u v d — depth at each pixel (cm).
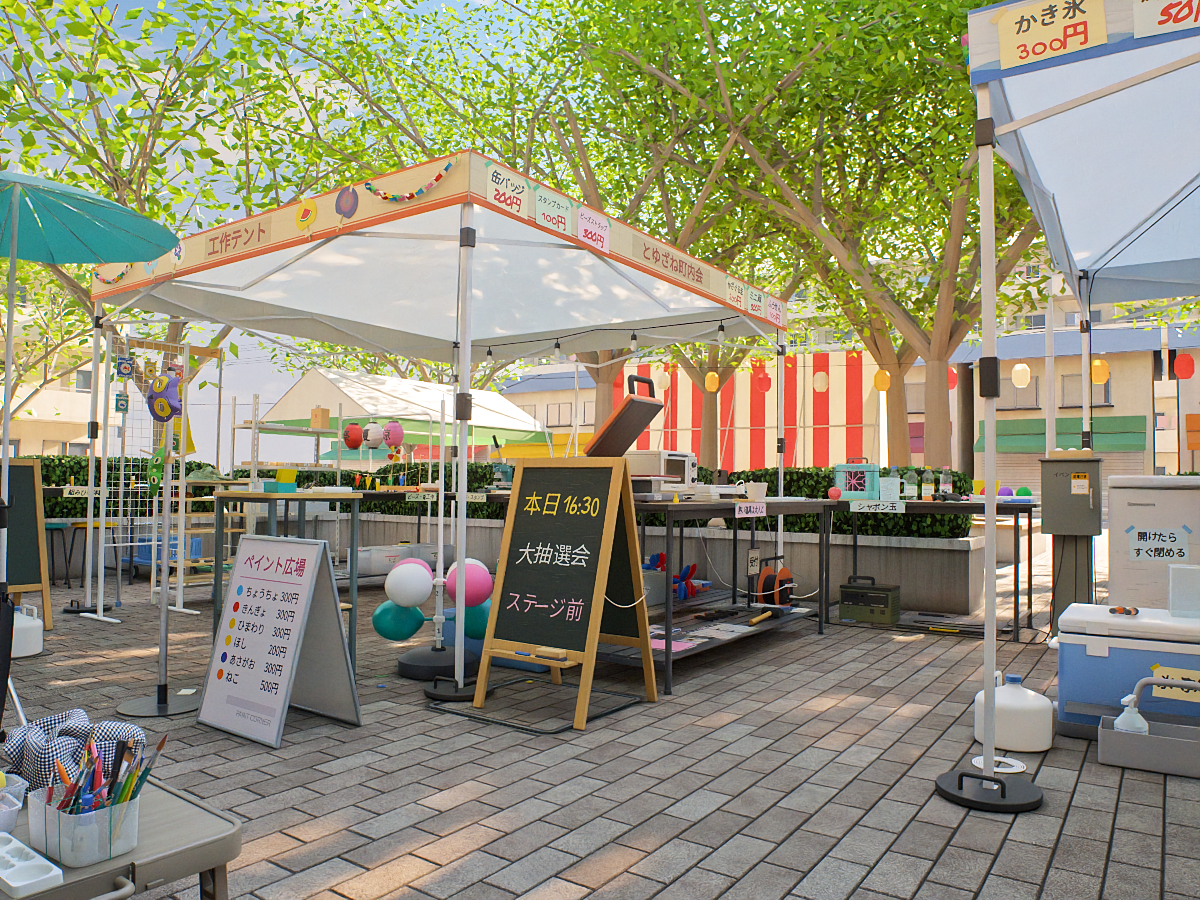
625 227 394.0
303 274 556.9
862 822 188.4
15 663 333.7
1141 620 245.6
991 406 207.5
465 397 305.7
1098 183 346.0
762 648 397.9
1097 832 181.2
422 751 236.4
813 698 302.8
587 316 634.1
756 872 163.3
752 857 170.1
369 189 336.2
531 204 336.8
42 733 142.3
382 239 551.8
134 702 277.5
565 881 158.7
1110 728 235.9
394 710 279.2
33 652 346.3
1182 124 313.2
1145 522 382.4
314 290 578.2
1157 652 241.2
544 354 672.1
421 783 211.0
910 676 340.5
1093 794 204.5
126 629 417.7
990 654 205.2
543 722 268.2
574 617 272.6
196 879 155.2
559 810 194.5
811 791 208.2
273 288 561.6
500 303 649.2
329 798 198.7
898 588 486.2
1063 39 198.6
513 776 217.2
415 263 592.1
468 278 308.6
